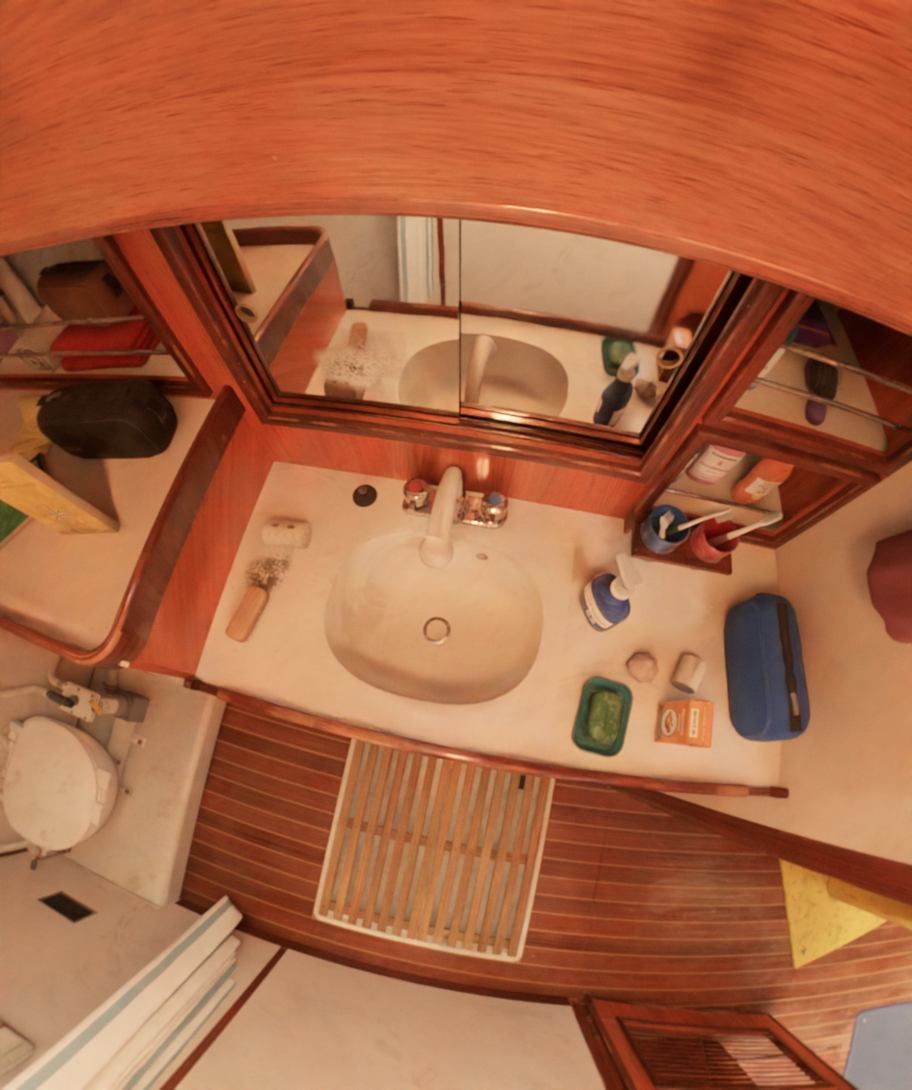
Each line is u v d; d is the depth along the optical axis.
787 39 0.052
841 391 0.494
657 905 1.139
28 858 0.959
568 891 1.174
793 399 0.484
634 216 0.136
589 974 1.060
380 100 0.097
